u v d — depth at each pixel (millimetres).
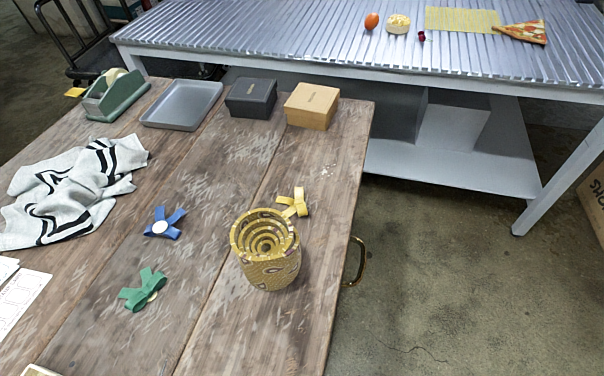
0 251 461
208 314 389
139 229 477
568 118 2039
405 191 1691
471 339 1201
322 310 387
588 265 1377
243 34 1193
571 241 1457
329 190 514
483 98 1397
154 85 749
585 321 1227
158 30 1246
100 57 2223
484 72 949
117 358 361
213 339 370
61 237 460
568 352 1159
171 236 450
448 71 983
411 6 1306
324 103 596
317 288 406
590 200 1533
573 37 1074
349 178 529
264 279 378
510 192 1362
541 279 1344
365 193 1692
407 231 1526
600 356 1147
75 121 666
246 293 405
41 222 489
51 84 2574
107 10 3078
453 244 1470
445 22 1188
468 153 1529
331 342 1212
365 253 576
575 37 1081
